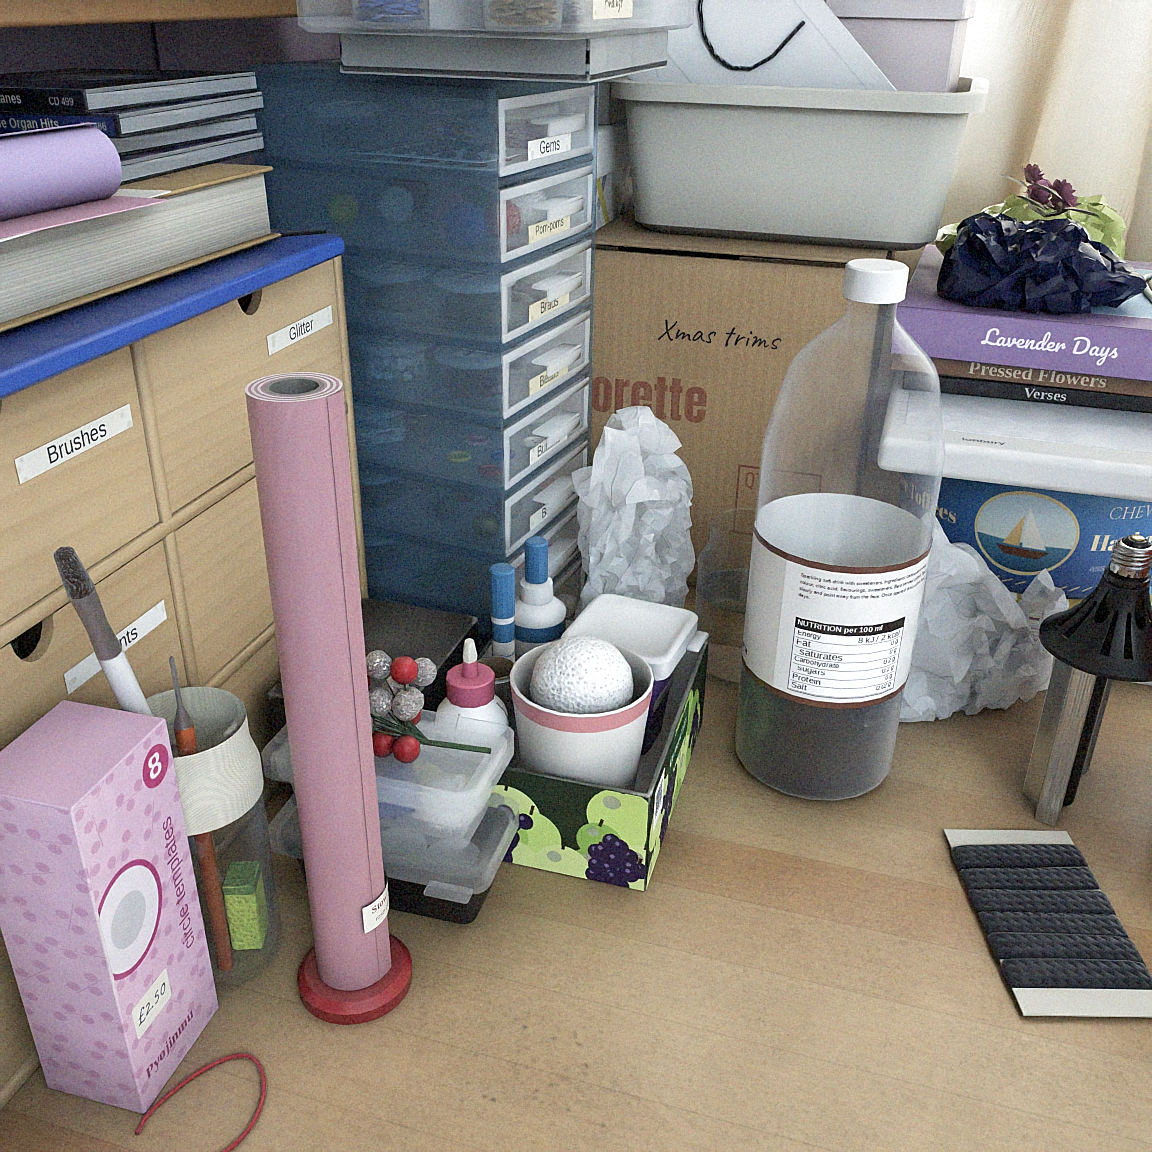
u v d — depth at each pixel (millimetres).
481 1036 553
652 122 837
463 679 641
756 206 845
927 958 601
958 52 851
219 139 611
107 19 530
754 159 828
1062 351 777
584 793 622
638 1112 516
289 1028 555
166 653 585
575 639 636
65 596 503
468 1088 526
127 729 477
